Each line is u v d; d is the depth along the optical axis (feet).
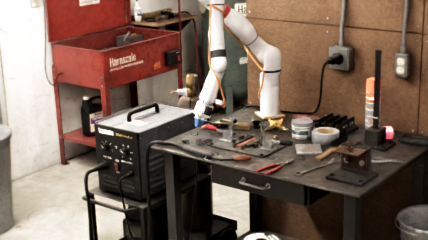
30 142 17.574
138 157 11.449
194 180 12.525
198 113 10.991
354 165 9.330
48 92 17.764
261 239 12.168
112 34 18.892
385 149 10.223
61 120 18.045
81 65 16.926
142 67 17.512
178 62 18.290
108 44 18.837
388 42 10.928
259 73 12.474
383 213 11.719
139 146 11.439
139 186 11.596
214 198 15.970
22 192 16.593
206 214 12.915
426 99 10.797
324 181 9.244
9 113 16.958
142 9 19.859
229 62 20.472
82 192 16.496
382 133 10.381
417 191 10.802
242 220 14.870
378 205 11.737
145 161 10.890
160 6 20.401
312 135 10.611
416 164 10.702
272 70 11.622
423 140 10.406
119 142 11.615
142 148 11.492
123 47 16.906
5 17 16.456
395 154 10.099
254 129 11.320
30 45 17.120
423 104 10.845
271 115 11.835
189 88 12.477
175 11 20.927
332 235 12.420
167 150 10.517
